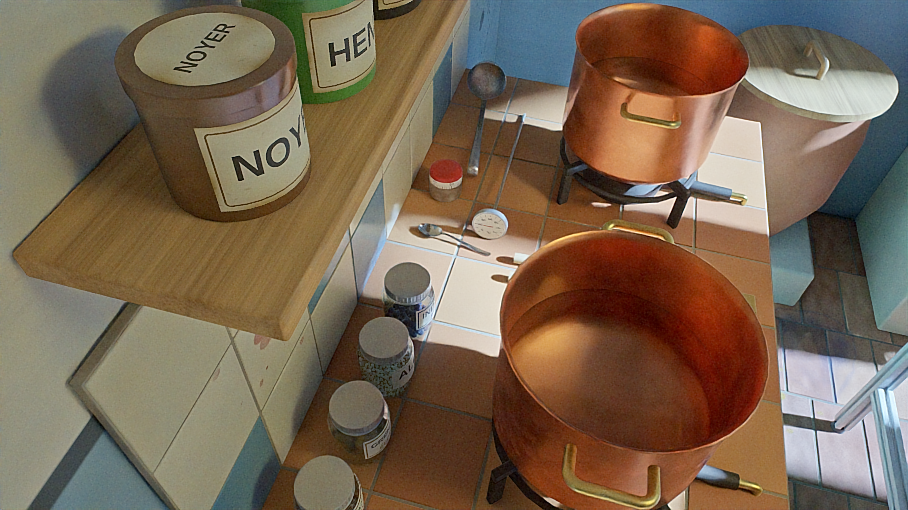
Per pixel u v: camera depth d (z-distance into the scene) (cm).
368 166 43.6
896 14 163.5
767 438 92.7
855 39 170.3
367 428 80.4
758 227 120.8
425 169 127.4
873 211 198.4
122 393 48.3
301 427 90.6
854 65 155.1
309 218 39.9
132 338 48.0
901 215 181.5
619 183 120.4
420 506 84.3
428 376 96.9
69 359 44.2
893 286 177.4
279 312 35.2
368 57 47.7
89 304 45.0
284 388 81.0
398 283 94.7
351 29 44.5
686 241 117.6
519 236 116.6
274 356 75.6
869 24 166.8
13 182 36.6
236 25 37.0
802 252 180.4
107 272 36.5
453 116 139.0
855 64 155.4
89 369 44.7
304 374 87.2
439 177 117.3
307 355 86.7
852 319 183.4
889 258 182.8
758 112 151.7
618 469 64.0
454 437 90.6
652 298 83.5
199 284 36.2
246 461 74.4
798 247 181.6
